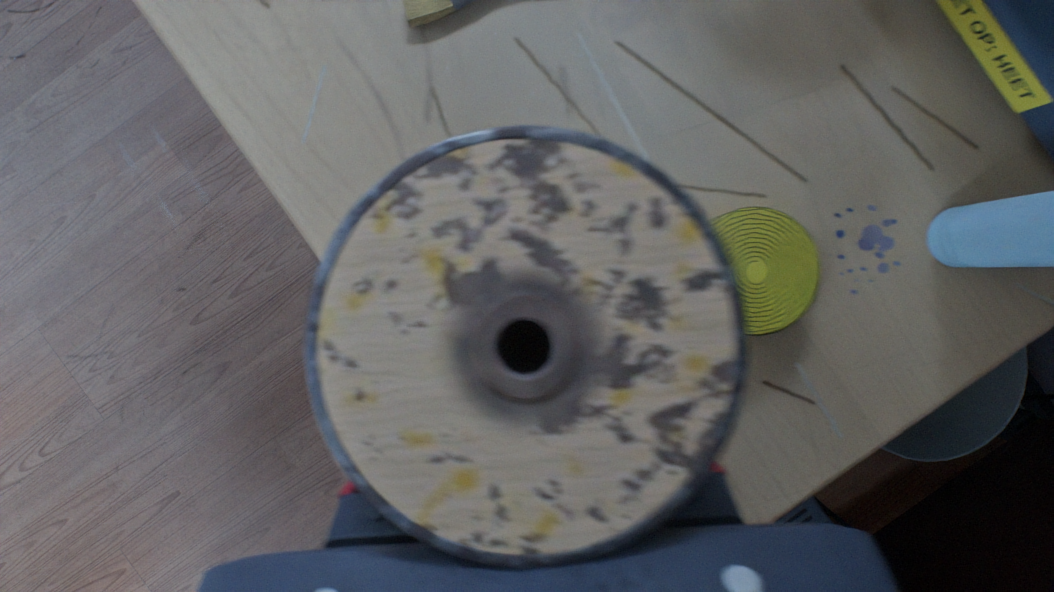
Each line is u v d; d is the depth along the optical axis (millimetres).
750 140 242
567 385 102
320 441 994
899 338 243
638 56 242
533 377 103
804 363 244
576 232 102
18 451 1000
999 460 845
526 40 243
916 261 243
